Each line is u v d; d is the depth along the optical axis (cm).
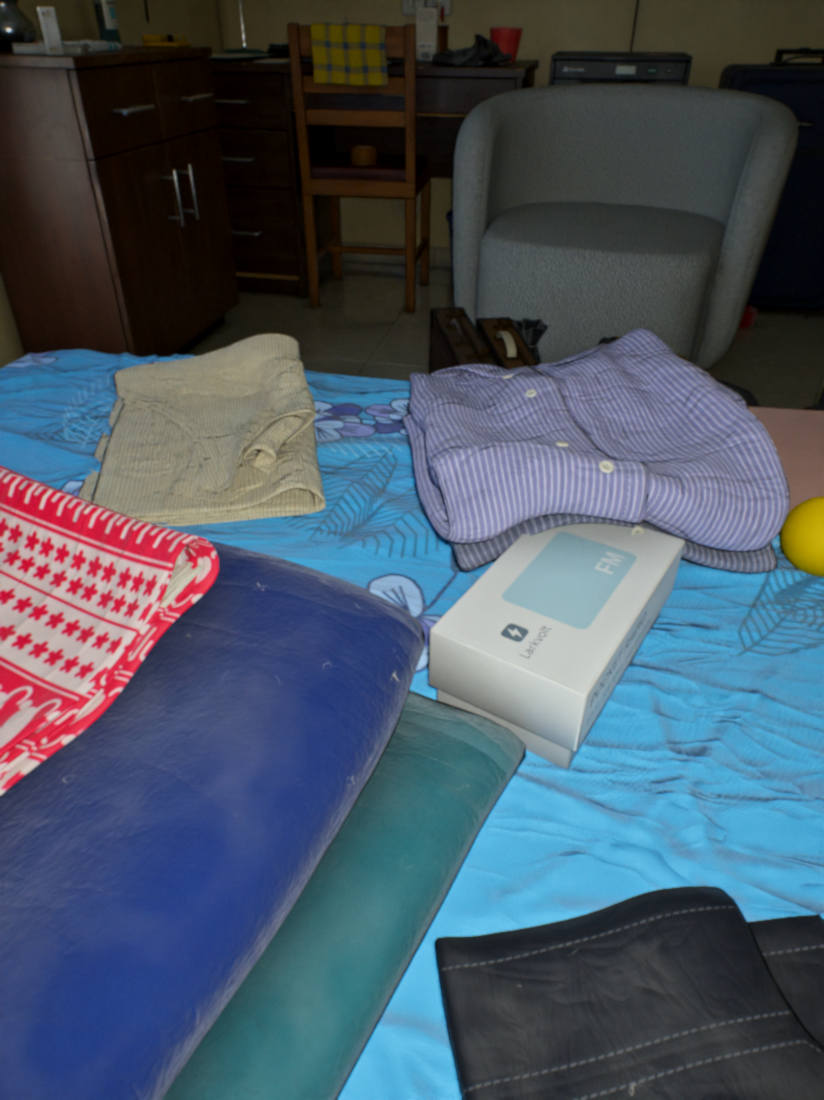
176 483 72.4
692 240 191.8
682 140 217.5
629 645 49.0
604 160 227.9
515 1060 31.7
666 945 35.0
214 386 87.8
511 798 45.0
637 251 183.9
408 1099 32.3
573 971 34.6
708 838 42.5
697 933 35.3
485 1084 30.9
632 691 51.8
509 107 213.2
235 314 275.9
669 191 225.6
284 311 279.1
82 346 205.8
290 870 34.2
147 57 192.2
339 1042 31.8
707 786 45.6
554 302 190.2
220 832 33.7
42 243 191.6
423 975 36.8
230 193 275.5
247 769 36.2
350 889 36.4
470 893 40.1
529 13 274.5
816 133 246.8
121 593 43.9
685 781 45.5
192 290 230.0
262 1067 30.3
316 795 36.7
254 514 69.5
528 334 166.4
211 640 43.9
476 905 39.5
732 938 35.4
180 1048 28.6
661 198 227.7
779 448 79.5
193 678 41.7
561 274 187.6
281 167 266.9
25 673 41.9
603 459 53.8
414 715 46.4
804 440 81.0
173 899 31.0
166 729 38.8
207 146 228.4
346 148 303.1
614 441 64.3
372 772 40.8
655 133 219.9
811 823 43.4
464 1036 32.4
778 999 33.7
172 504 69.7
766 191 180.6
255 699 39.6
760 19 262.3
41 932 29.8
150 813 34.3
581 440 63.9
